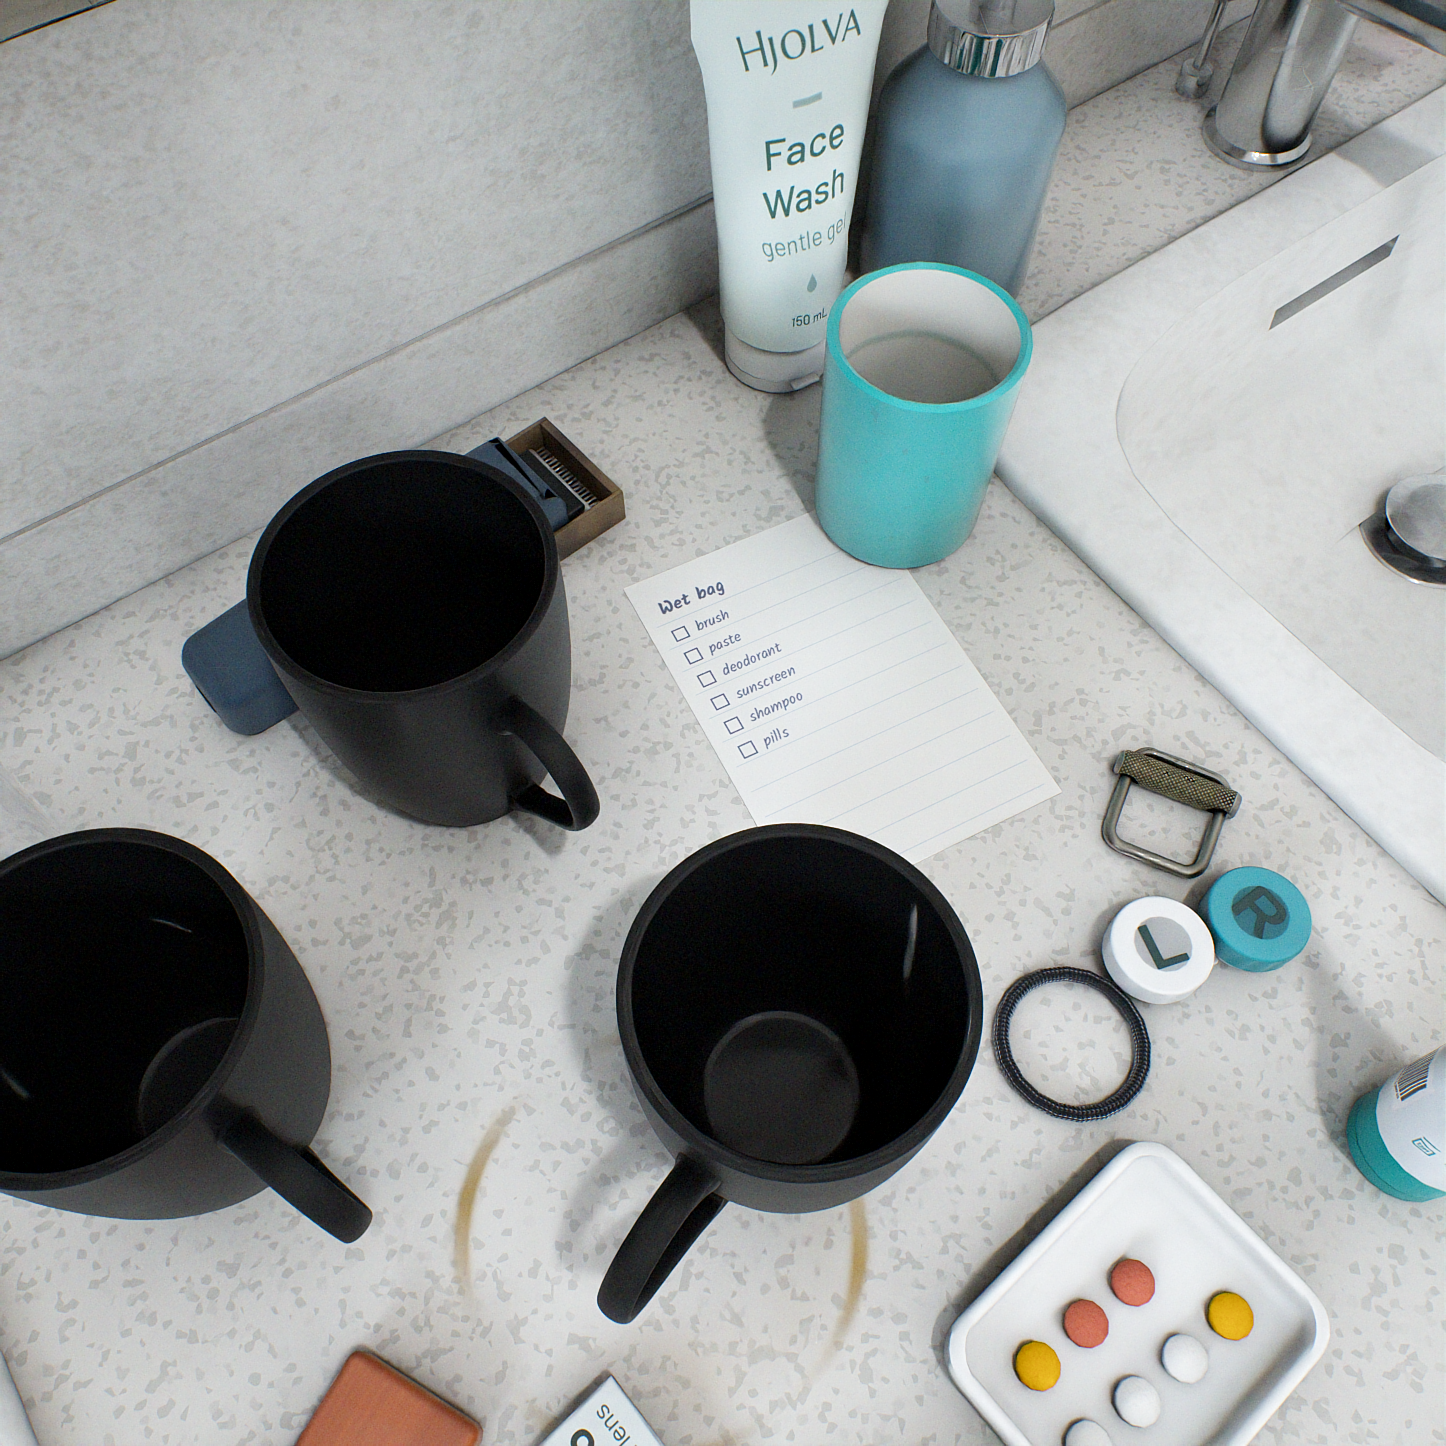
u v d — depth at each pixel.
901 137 0.483
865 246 0.543
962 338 0.462
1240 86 0.581
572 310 0.519
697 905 0.335
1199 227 0.574
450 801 0.399
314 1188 0.292
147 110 0.360
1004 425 0.439
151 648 0.475
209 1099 0.290
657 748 0.456
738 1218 0.382
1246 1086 0.401
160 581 0.489
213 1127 0.298
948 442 0.426
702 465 0.517
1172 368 0.572
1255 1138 0.394
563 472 0.507
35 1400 0.359
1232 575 0.630
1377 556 0.640
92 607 0.481
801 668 0.472
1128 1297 0.363
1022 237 0.515
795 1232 0.380
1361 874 0.435
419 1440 0.343
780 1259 0.377
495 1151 0.391
